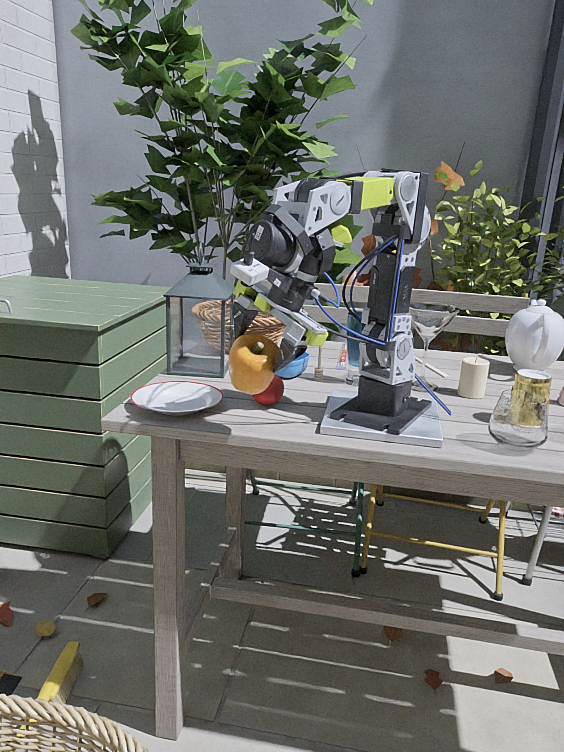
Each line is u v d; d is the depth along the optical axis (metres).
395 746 1.311
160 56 2.229
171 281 2.782
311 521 2.157
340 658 1.542
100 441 1.751
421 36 2.322
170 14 2.108
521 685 1.490
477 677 1.506
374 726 1.355
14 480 1.844
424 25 2.310
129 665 1.489
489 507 2.064
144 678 1.453
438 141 2.415
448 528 2.157
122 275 2.815
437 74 2.349
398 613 1.442
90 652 1.524
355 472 1.056
